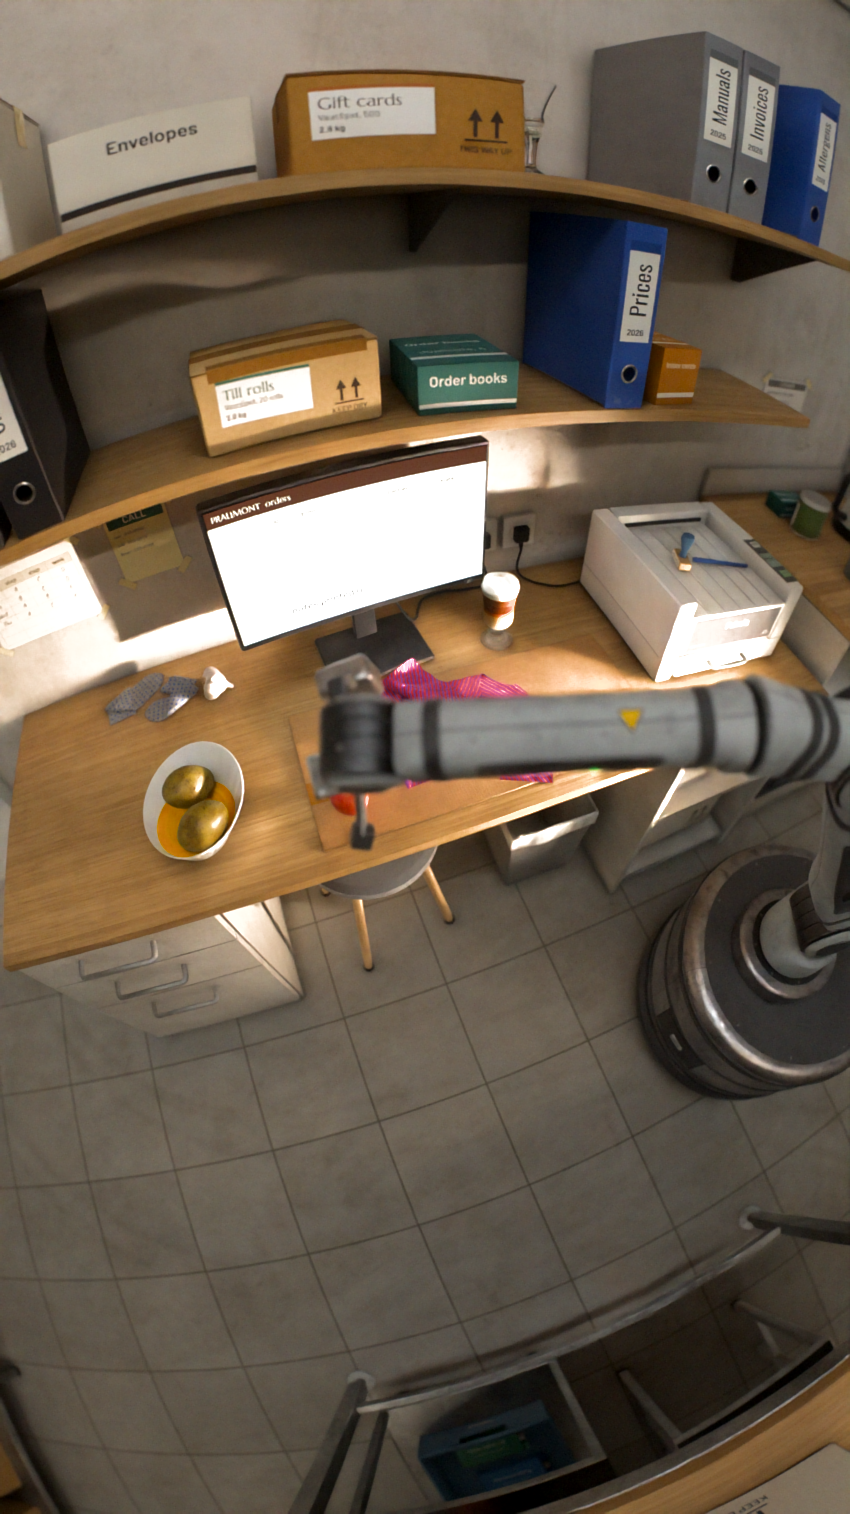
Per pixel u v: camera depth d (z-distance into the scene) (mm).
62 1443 506
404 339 786
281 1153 1213
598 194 478
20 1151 1108
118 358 671
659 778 1215
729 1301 913
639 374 741
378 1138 1249
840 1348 340
